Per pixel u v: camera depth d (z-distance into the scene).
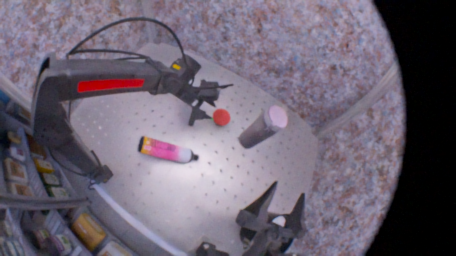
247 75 0.593
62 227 0.494
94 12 0.379
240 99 0.568
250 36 0.422
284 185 0.389
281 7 0.238
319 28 0.181
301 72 0.363
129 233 0.951
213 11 0.427
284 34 0.311
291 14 0.231
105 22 0.459
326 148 0.355
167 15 0.572
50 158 1.115
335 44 0.162
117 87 0.202
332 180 0.234
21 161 0.685
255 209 0.177
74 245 0.445
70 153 0.208
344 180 0.167
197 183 0.431
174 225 0.369
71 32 0.355
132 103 0.583
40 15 0.192
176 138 0.506
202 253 0.243
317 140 0.448
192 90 0.367
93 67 0.154
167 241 0.342
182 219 0.378
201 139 0.499
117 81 0.194
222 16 0.425
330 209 0.168
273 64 0.445
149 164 0.467
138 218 0.382
